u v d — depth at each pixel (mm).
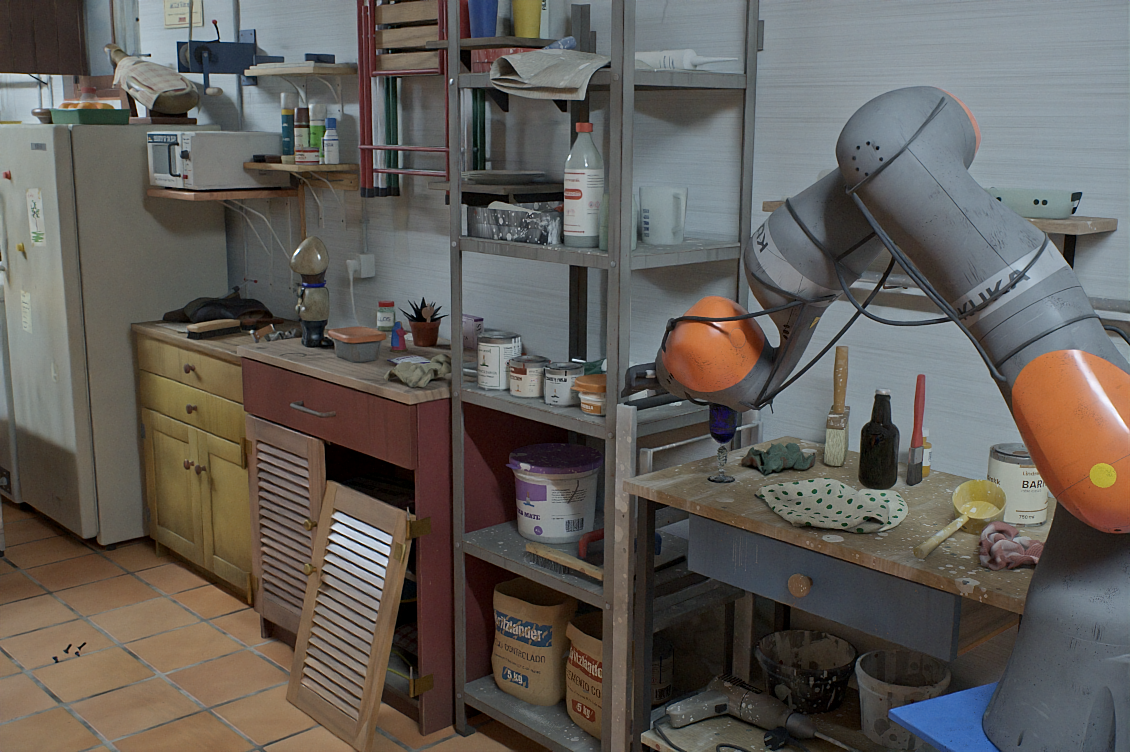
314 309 3269
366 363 3105
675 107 2760
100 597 3804
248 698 3152
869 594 1925
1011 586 1778
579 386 2522
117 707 3096
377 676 2862
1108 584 1373
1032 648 1418
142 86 4120
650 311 2900
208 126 4182
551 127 3065
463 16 2991
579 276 3023
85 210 3941
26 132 3999
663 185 2817
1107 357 1316
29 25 5008
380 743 2930
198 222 4210
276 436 3249
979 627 1893
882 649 2543
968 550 1927
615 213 2353
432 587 2909
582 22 2900
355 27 3625
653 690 2858
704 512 2151
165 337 3808
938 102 1400
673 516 2479
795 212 1520
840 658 2550
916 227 1374
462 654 2920
